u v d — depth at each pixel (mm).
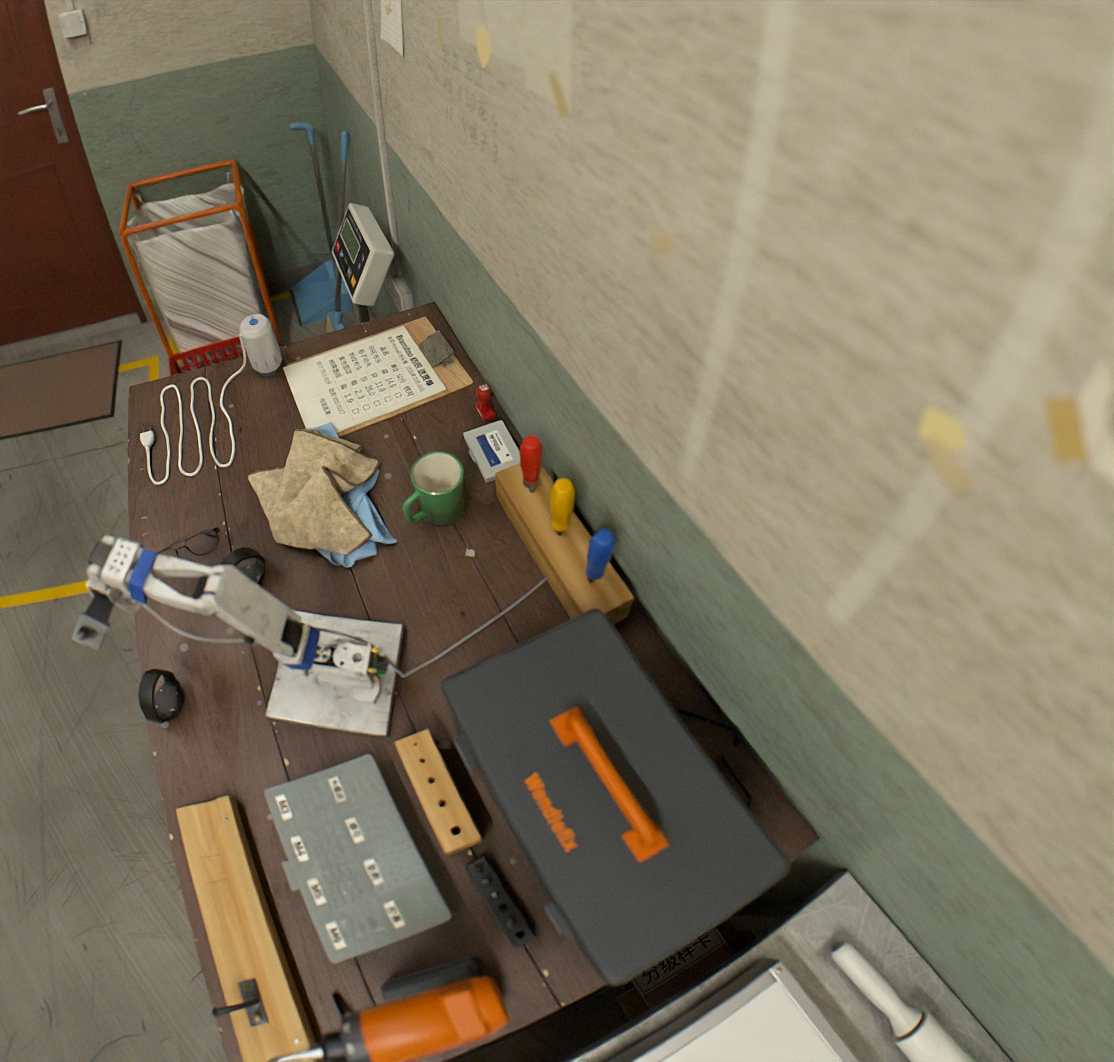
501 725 472
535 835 370
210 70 2099
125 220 1849
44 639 1121
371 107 1514
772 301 420
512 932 347
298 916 353
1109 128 194
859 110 322
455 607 741
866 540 361
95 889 600
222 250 2023
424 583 774
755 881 306
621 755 438
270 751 534
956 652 284
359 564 797
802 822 434
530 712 484
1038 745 212
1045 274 233
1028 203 237
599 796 402
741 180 426
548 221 735
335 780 487
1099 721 179
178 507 856
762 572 478
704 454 535
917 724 310
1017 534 249
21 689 975
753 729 521
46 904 533
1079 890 150
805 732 437
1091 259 209
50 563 1334
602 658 535
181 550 785
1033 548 239
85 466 1675
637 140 534
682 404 554
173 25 1969
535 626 714
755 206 418
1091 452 210
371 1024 196
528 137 733
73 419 1838
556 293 760
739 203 433
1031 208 236
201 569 549
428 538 842
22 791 742
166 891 643
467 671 526
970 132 260
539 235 768
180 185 2214
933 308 297
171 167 2169
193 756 509
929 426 306
